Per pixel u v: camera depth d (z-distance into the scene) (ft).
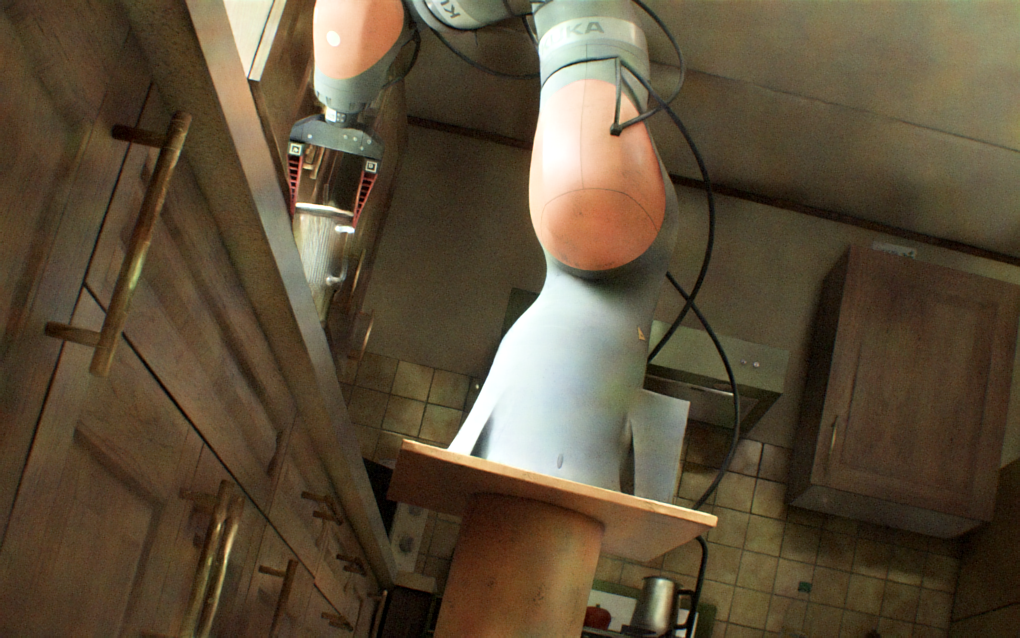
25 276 2.570
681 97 13.088
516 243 14.543
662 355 12.589
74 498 3.105
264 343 4.829
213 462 4.445
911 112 12.266
